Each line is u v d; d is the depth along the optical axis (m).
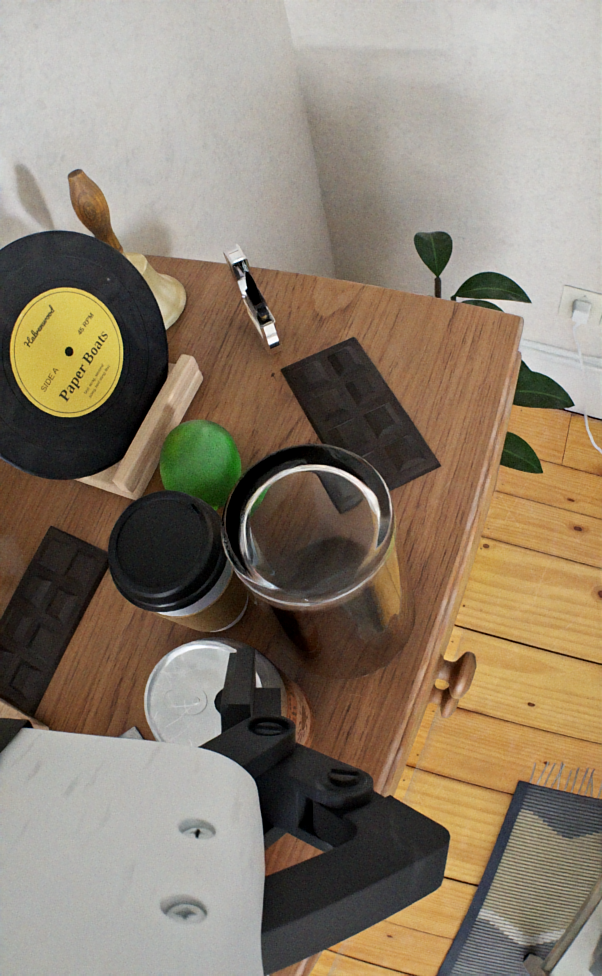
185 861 0.072
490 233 1.028
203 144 0.695
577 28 0.618
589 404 1.311
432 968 0.875
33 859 0.065
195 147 0.682
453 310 0.492
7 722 0.107
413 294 0.505
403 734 0.366
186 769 0.099
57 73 0.440
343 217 1.123
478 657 1.147
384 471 0.429
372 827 0.104
